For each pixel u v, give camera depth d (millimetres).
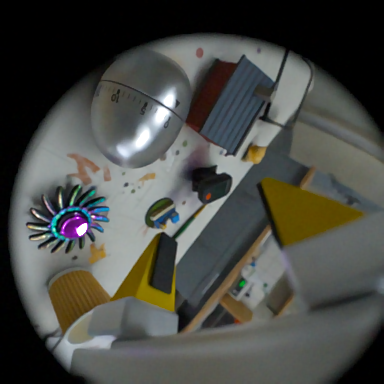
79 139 114
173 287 73
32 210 105
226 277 1391
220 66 149
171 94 88
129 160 105
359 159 2009
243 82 144
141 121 88
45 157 102
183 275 1514
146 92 81
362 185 2357
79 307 141
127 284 65
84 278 169
